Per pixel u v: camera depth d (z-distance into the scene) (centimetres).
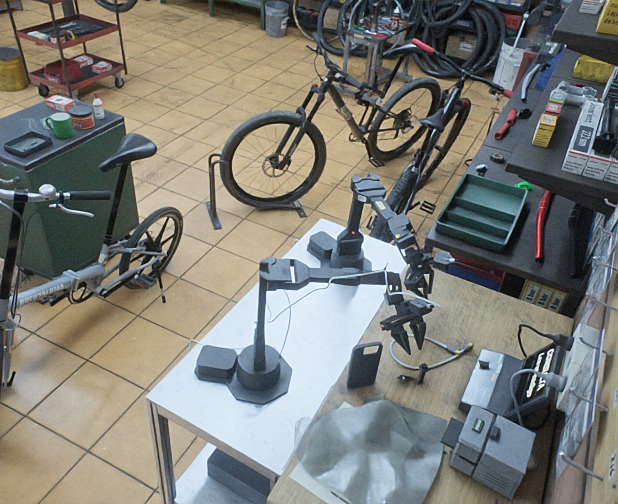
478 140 477.6
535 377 146.1
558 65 240.6
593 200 167.0
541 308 186.3
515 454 130.3
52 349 272.6
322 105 512.5
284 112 336.5
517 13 583.7
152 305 299.4
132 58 565.4
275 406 168.5
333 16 643.1
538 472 140.1
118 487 222.2
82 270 252.3
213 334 189.2
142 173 401.0
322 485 133.0
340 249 211.9
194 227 355.6
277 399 170.5
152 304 300.0
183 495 205.6
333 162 432.5
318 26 622.7
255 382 169.1
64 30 466.4
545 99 211.6
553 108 186.8
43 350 271.9
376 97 534.8
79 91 497.1
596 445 99.1
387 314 178.9
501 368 158.4
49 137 261.0
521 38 560.3
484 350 165.5
